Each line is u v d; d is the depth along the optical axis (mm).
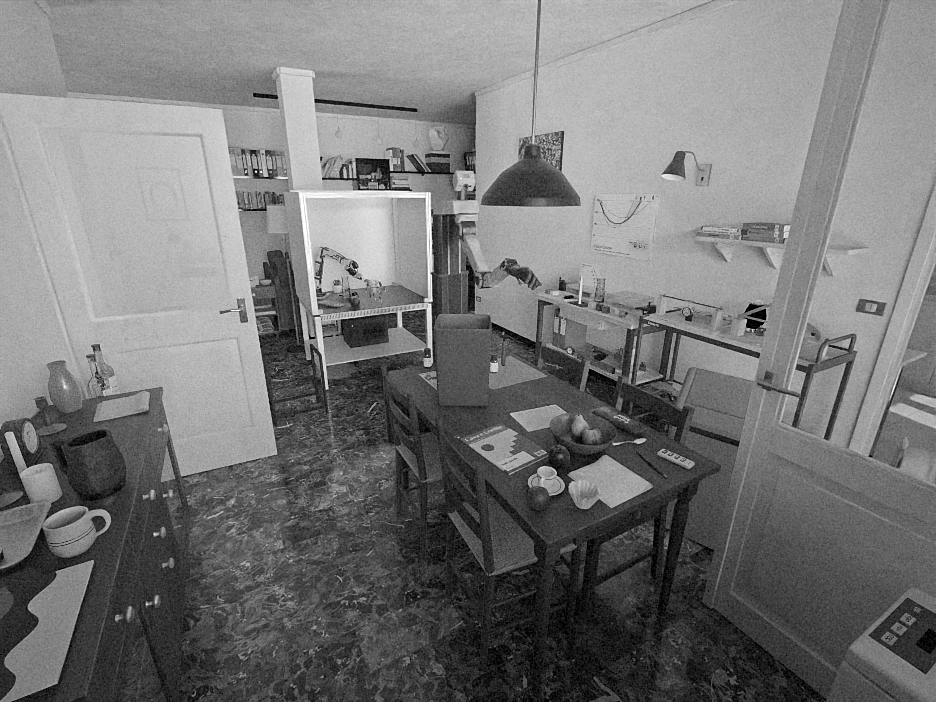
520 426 1833
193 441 2695
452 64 4162
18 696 763
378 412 3542
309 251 3493
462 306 3192
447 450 1543
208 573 2043
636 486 1445
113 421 1709
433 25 3191
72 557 1073
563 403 2035
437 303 3090
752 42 2626
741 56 2689
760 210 2731
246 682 1590
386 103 6002
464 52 3804
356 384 4056
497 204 1567
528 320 5061
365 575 2035
